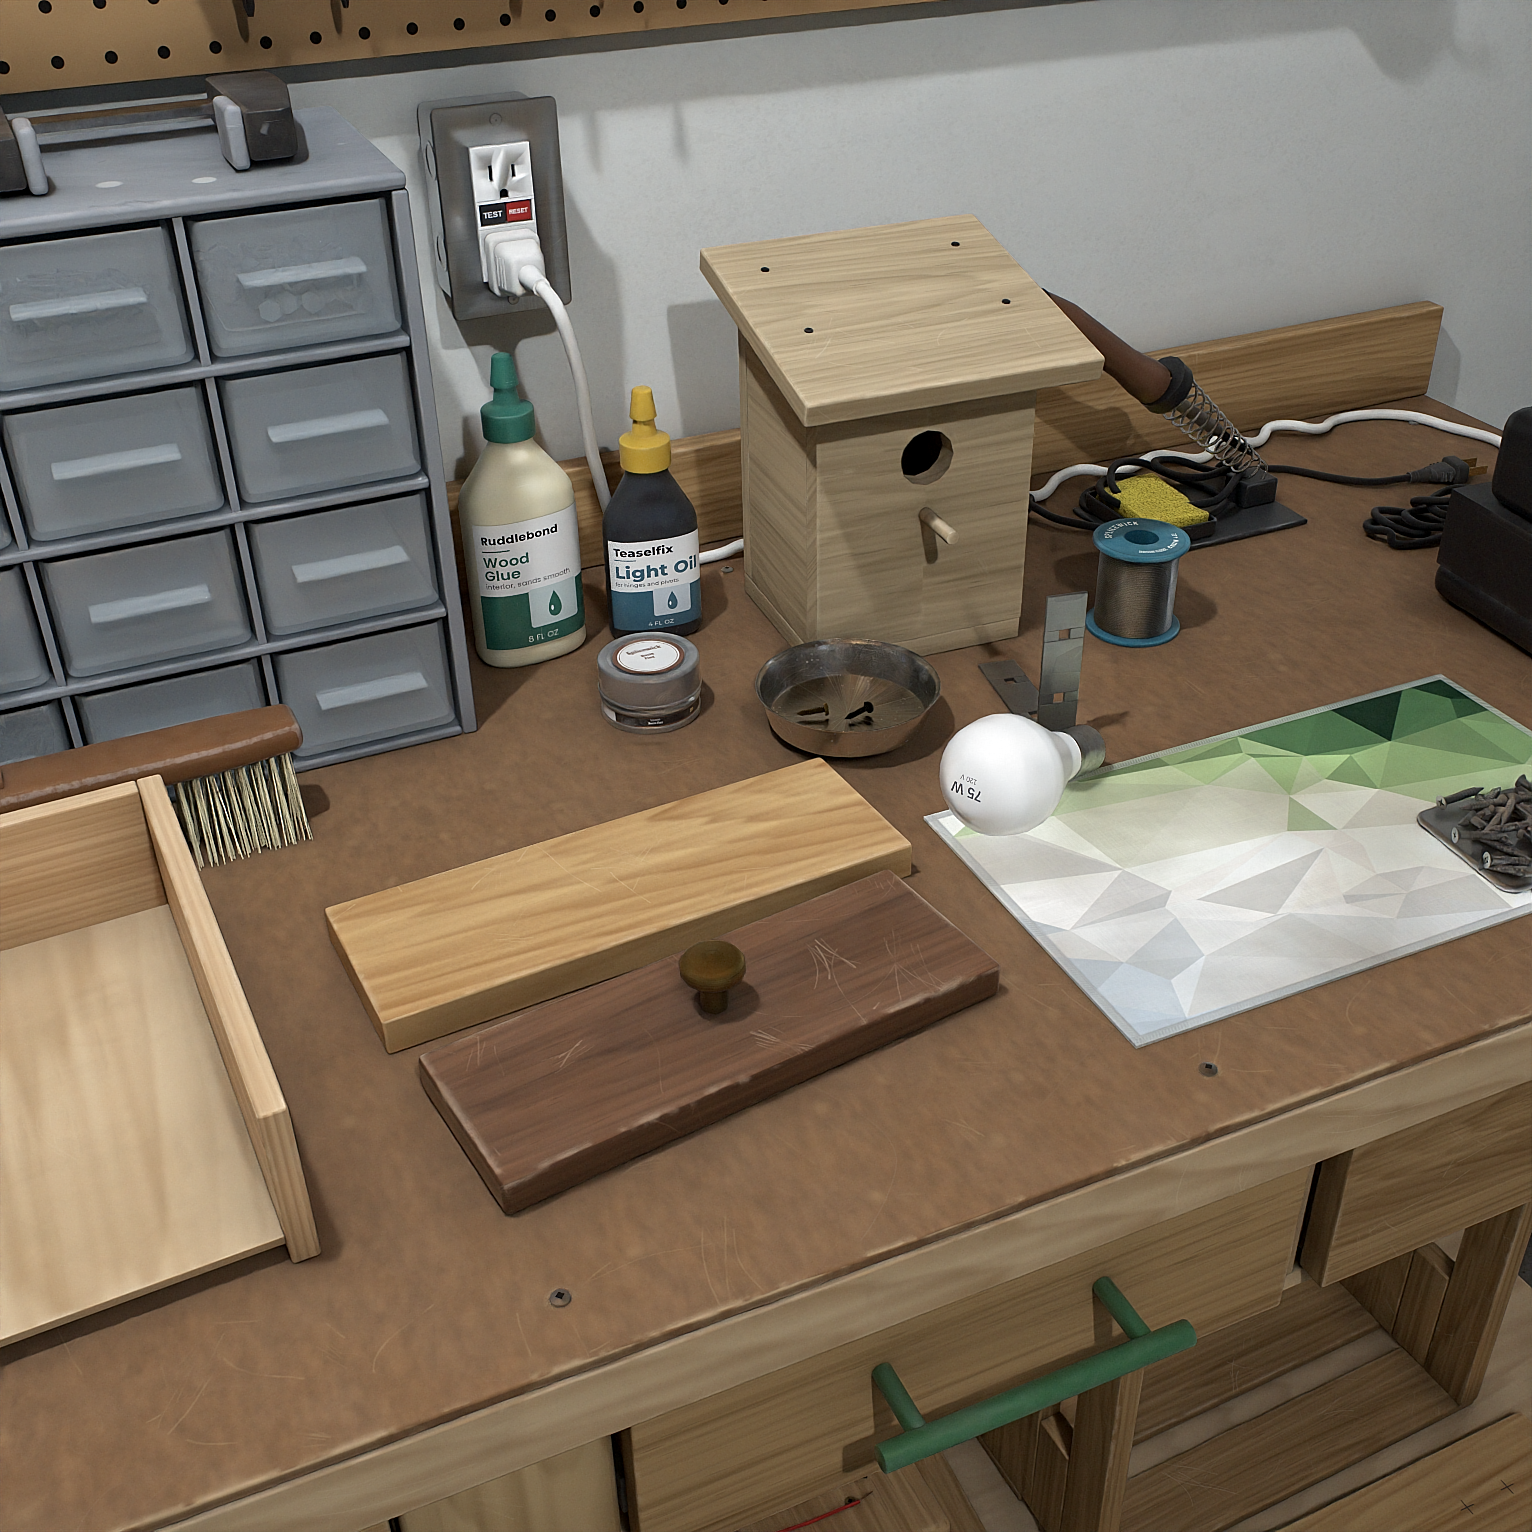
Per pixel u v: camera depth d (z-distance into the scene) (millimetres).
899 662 951
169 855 717
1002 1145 669
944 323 909
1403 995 739
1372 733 914
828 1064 703
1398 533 1104
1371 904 790
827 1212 642
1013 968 759
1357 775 880
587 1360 589
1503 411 1403
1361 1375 1334
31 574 798
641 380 1077
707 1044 695
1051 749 815
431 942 753
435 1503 671
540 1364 588
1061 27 1074
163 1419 572
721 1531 736
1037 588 1067
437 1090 679
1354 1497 1236
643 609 1003
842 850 805
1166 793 870
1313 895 796
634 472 962
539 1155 646
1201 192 1177
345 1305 611
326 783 897
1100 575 1003
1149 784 877
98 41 842
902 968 733
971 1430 696
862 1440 745
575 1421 601
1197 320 1230
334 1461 562
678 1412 682
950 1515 1241
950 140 1081
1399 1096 716
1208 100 1143
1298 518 1136
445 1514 677
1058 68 1087
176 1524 547
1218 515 1142
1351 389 1294
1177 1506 1244
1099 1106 686
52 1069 700
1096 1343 784
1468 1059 724
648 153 1006
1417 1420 1300
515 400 927
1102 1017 731
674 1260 625
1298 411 1283
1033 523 1147
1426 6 1177
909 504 940
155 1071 698
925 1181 654
